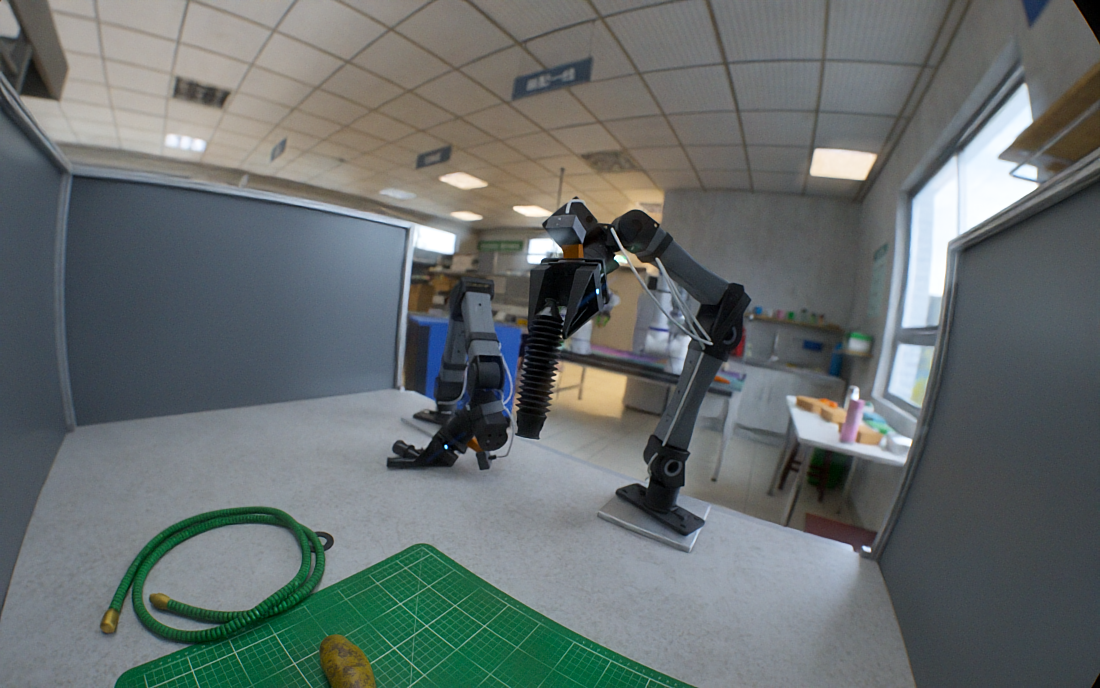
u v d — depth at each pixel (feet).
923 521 1.286
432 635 1.169
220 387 2.768
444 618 1.267
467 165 14.576
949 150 3.947
